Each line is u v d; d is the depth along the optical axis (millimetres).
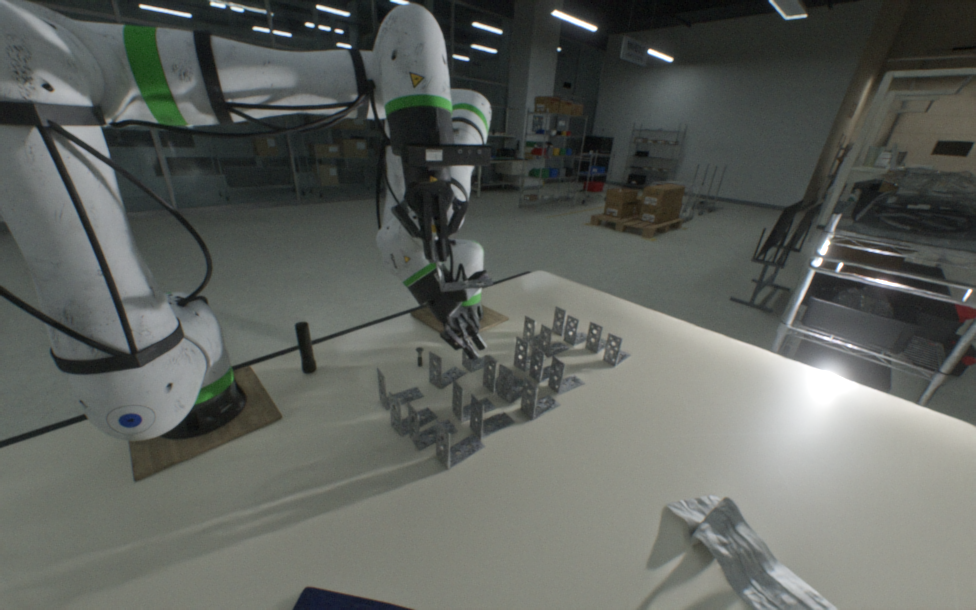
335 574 509
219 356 706
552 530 582
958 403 2144
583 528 587
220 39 536
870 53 7518
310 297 2958
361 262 3758
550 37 7828
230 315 2624
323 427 751
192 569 505
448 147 495
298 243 4216
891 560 567
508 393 838
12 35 333
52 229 391
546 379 932
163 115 531
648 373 985
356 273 3478
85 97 393
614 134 10504
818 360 1826
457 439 741
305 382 876
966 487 701
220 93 531
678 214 5939
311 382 877
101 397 463
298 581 499
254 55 548
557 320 1134
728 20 8072
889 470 728
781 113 7840
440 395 860
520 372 958
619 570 533
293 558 525
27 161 362
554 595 500
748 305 3267
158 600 471
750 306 3258
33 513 563
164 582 490
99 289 429
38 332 2301
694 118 9002
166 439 690
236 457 674
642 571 534
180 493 605
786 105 7751
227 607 468
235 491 613
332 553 534
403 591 495
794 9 5420
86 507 575
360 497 615
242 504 593
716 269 4170
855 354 1329
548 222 5897
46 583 481
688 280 3791
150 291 478
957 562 570
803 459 742
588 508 619
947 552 584
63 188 384
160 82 500
